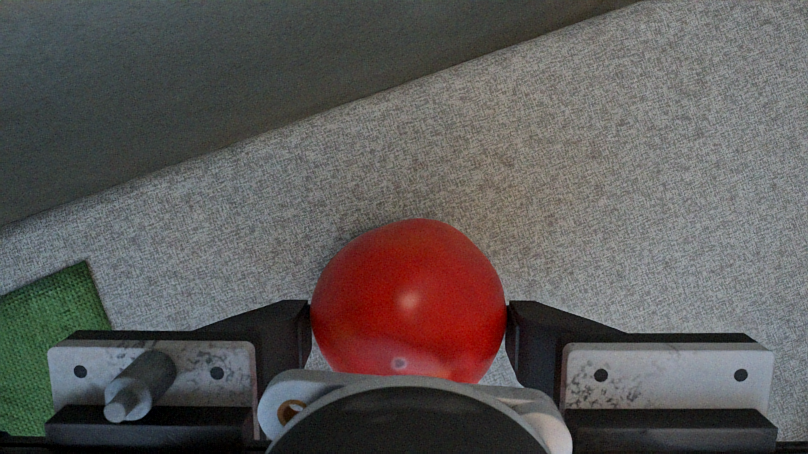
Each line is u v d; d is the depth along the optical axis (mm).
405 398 91
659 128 245
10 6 288
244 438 119
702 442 117
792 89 251
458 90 238
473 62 242
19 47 328
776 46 251
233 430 118
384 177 234
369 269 172
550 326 169
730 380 123
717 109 247
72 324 221
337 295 174
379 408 89
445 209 236
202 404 125
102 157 590
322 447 83
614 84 244
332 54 543
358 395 95
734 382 123
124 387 111
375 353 169
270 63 505
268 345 171
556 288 239
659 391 123
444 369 170
